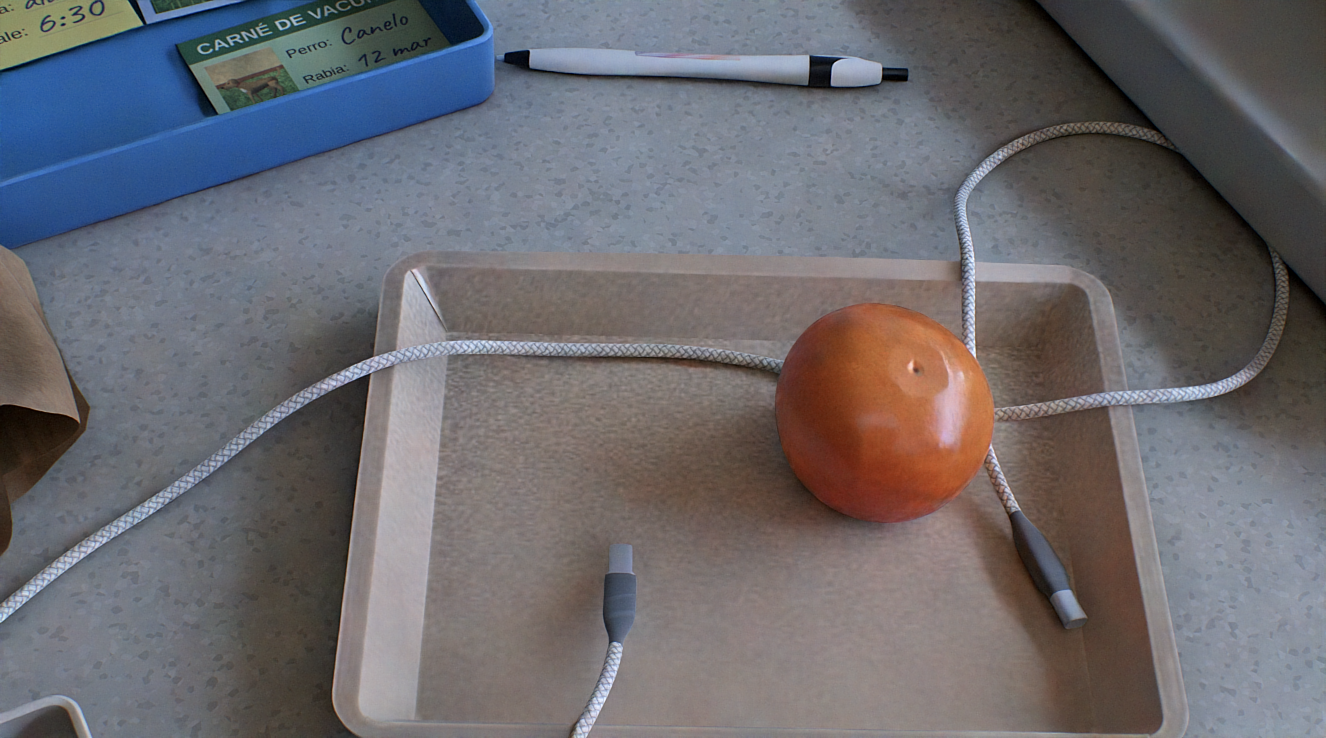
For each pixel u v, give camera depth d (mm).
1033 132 743
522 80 757
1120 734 565
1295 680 601
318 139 720
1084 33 762
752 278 671
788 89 759
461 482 636
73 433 592
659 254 673
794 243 708
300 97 704
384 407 629
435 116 740
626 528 627
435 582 612
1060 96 762
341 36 761
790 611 609
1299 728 590
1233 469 651
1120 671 589
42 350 593
